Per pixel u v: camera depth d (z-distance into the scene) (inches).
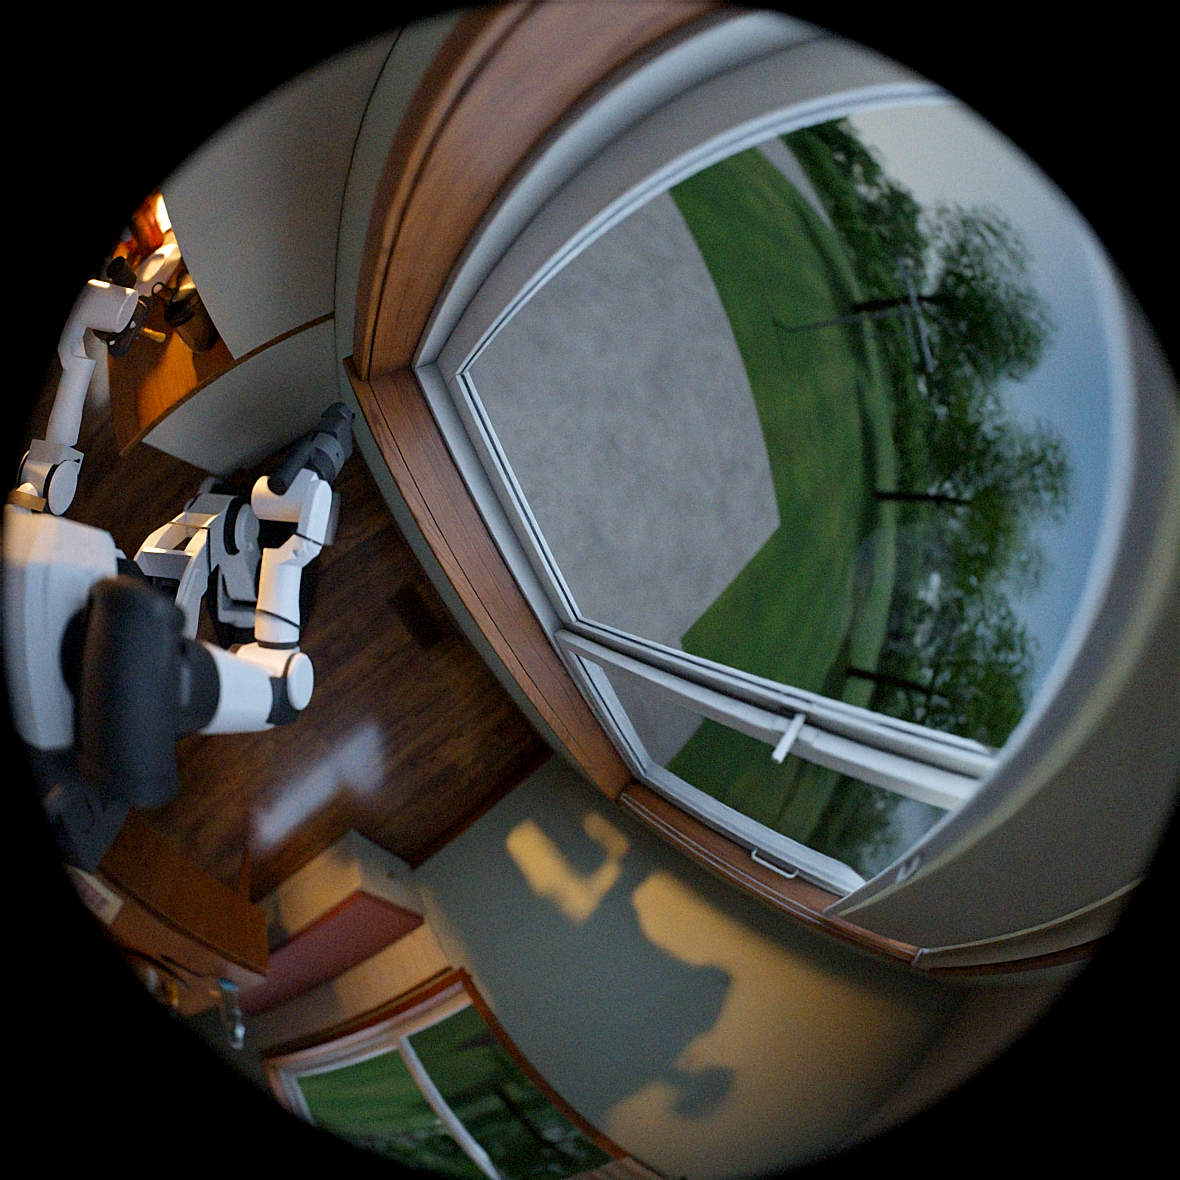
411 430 21.19
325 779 43.26
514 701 65.02
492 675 61.15
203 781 25.31
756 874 27.50
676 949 31.02
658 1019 21.37
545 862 50.32
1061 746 2.32
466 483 24.56
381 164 3.60
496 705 65.97
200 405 11.79
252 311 8.94
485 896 45.66
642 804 41.12
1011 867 3.41
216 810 26.12
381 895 36.64
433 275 10.21
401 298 10.72
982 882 4.62
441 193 5.06
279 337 13.81
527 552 28.14
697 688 20.05
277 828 35.13
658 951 31.46
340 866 38.48
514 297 11.82
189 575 10.97
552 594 29.56
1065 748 2.21
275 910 26.74
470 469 24.27
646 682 22.90
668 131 3.30
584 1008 24.77
